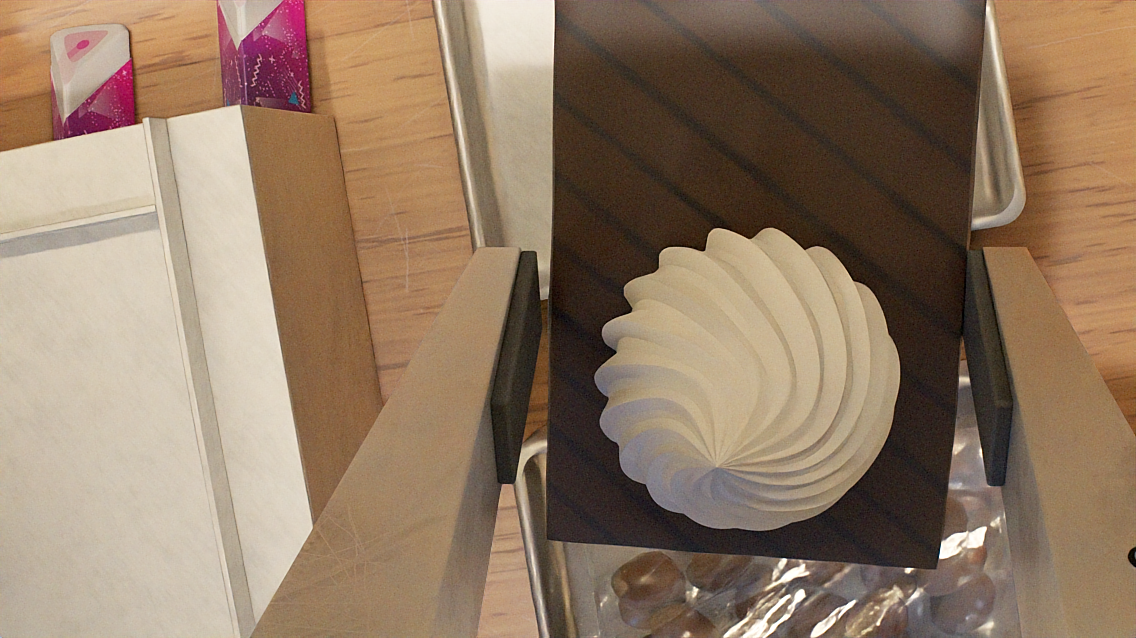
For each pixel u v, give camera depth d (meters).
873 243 0.219
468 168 0.366
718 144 0.218
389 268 0.396
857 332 0.209
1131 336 0.379
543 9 0.384
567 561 0.392
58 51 0.393
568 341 0.229
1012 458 0.192
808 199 0.219
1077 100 0.377
